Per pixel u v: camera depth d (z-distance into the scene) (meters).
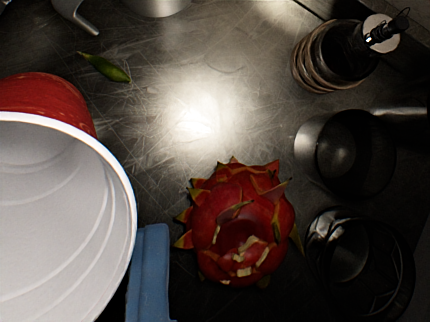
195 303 0.395
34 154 0.202
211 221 0.326
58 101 0.152
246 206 0.335
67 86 0.188
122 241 0.125
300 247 0.354
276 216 0.339
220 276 0.320
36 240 0.154
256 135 0.455
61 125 0.111
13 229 0.160
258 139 0.455
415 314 0.541
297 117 0.473
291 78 0.485
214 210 0.329
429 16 0.438
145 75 0.446
